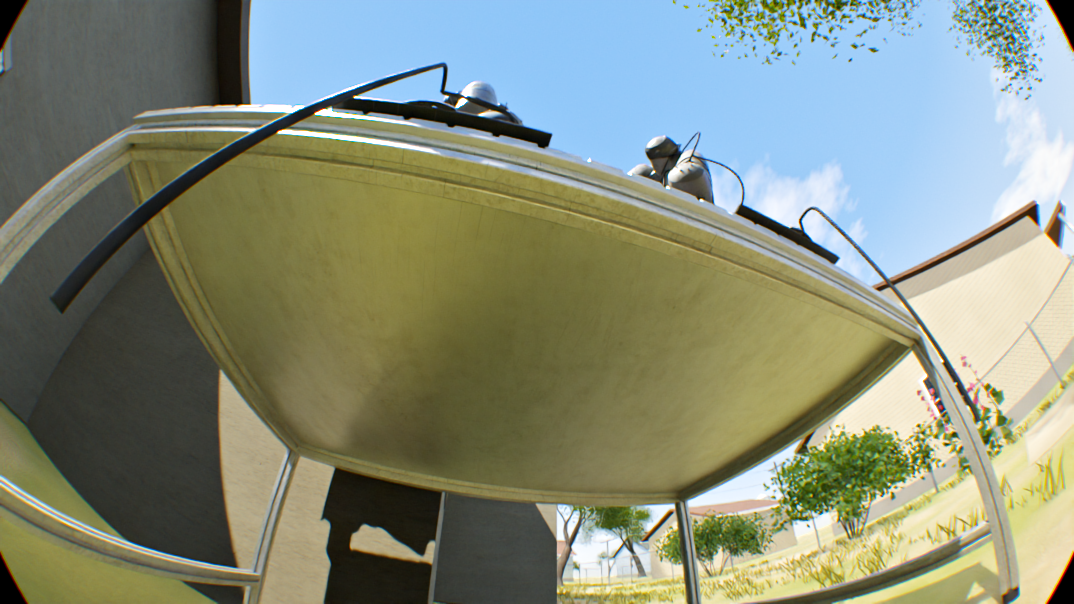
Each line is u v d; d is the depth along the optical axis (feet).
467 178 1.077
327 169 0.992
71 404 1.891
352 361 2.065
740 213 1.430
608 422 2.548
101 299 3.436
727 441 2.987
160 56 3.116
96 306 3.278
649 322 1.728
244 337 1.965
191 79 4.517
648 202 1.188
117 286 3.878
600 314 1.692
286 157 0.949
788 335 1.804
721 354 1.928
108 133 2.594
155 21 2.359
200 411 3.455
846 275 1.462
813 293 1.372
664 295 1.592
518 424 2.586
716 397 2.310
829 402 2.477
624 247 1.405
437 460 3.335
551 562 12.069
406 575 3.123
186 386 3.578
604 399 2.288
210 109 0.894
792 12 8.003
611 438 2.778
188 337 4.138
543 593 10.938
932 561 0.792
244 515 2.818
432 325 1.779
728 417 2.575
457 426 2.662
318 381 2.300
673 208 1.202
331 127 0.983
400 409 2.507
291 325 1.832
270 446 3.650
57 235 1.847
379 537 3.374
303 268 1.505
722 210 1.320
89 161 0.495
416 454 3.250
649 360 1.963
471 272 1.519
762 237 1.325
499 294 1.611
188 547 2.063
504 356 1.952
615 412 2.428
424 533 3.601
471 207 1.288
